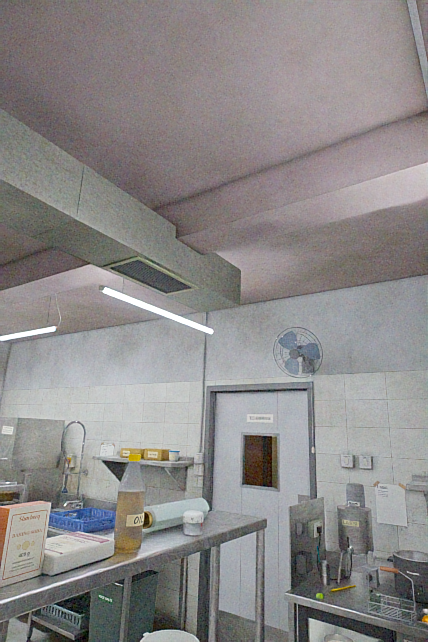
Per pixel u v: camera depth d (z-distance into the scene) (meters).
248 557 3.296
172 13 1.195
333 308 3.330
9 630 3.533
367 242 2.535
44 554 0.851
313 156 1.743
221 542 1.251
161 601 3.554
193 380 3.956
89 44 1.301
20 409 5.480
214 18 1.205
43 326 4.961
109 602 3.002
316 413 3.194
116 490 4.163
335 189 1.642
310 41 1.263
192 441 3.786
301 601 2.273
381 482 2.817
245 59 1.332
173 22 1.221
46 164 1.502
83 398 4.808
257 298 3.649
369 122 1.577
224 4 1.165
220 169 1.891
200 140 1.709
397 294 3.070
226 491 3.552
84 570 0.873
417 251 2.629
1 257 2.975
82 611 3.472
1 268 3.110
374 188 1.620
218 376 3.803
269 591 3.137
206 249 2.214
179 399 3.995
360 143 1.630
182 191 2.075
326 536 2.931
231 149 1.755
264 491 3.358
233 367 3.734
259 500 3.363
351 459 2.923
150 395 4.223
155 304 3.934
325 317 3.350
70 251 1.876
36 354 5.590
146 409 4.206
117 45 1.301
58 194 1.529
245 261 2.882
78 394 4.877
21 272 2.920
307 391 3.271
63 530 3.508
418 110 1.511
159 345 4.327
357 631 2.122
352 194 1.666
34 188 1.447
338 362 3.196
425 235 2.422
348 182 1.617
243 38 1.262
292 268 2.970
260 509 3.339
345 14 1.179
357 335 3.164
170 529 1.272
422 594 2.228
